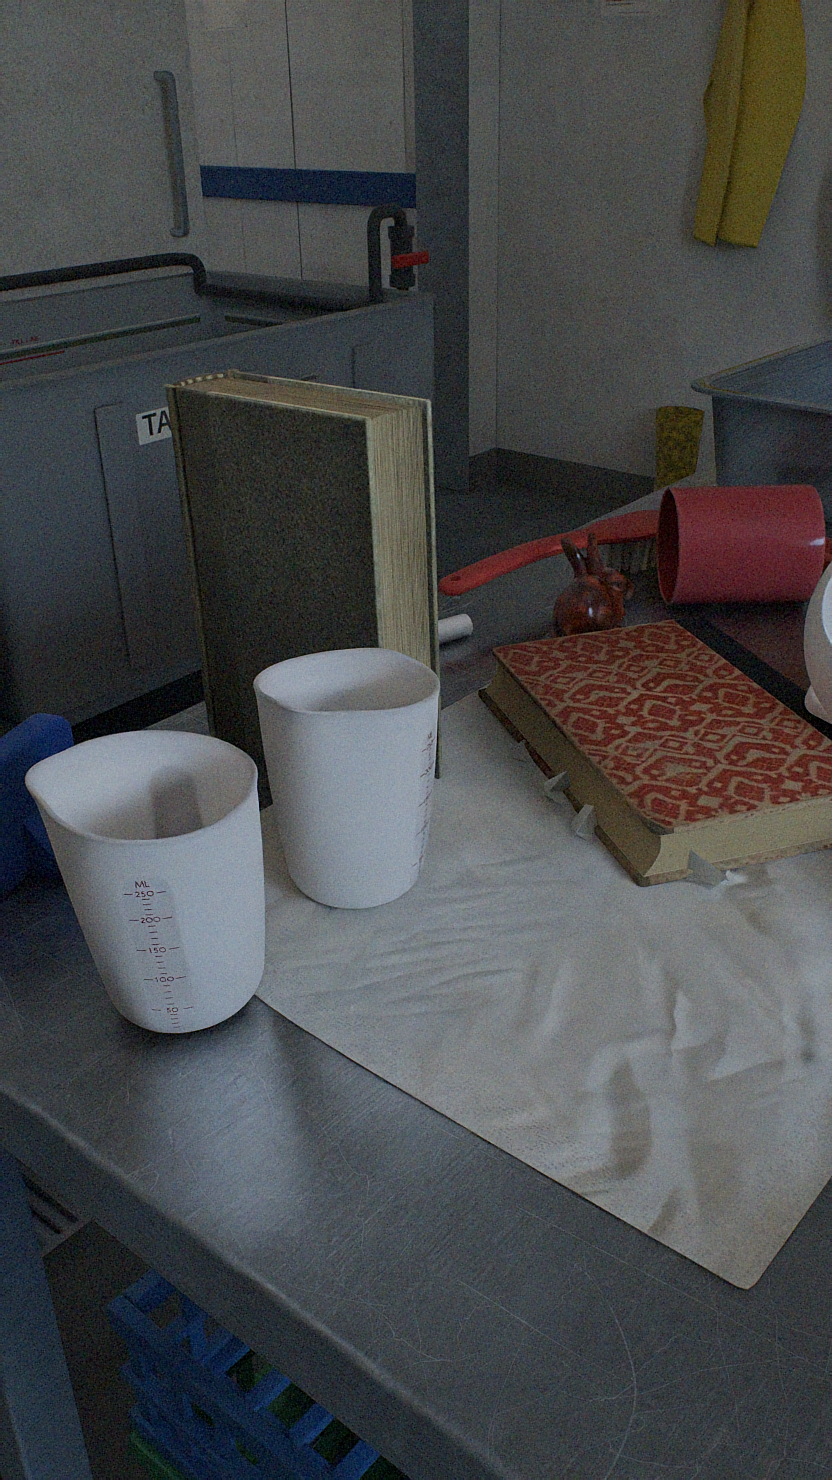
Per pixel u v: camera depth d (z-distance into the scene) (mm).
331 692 576
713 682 697
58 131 2615
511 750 684
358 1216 415
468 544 3714
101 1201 450
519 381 4057
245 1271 398
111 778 497
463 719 730
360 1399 376
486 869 592
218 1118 456
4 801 567
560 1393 358
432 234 3876
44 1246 1506
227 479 623
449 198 3788
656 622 773
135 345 2782
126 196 2784
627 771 611
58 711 2083
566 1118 451
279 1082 471
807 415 993
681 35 3318
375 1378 366
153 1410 816
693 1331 375
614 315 3750
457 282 3883
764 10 3087
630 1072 471
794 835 594
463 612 878
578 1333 375
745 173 3245
